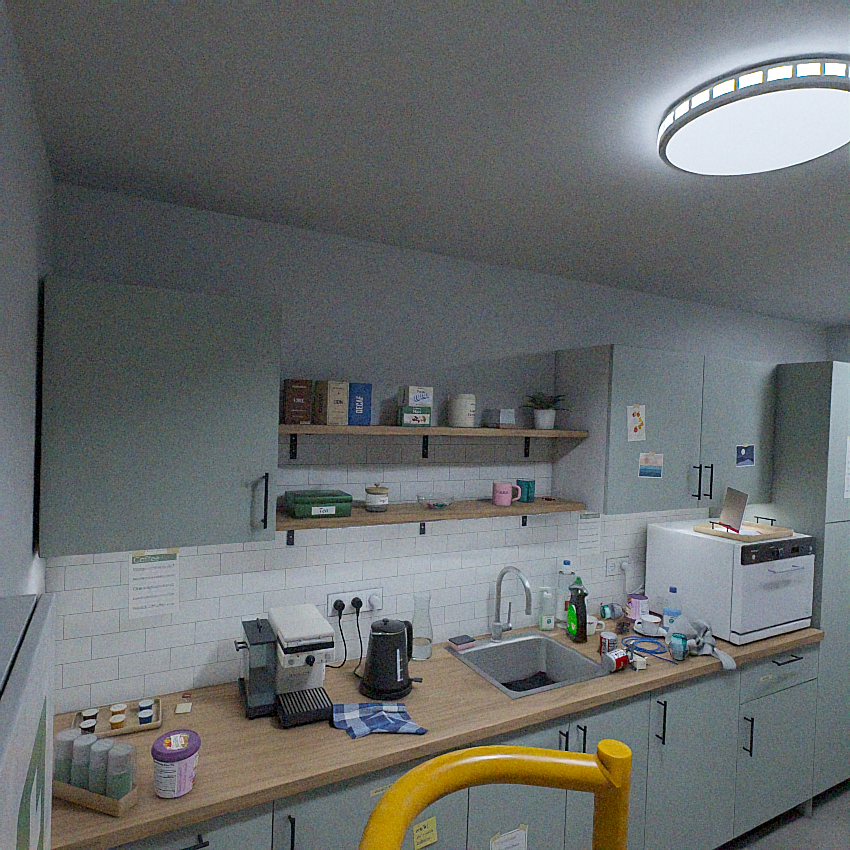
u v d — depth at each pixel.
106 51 1.056
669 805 2.198
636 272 2.502
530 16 0.925
